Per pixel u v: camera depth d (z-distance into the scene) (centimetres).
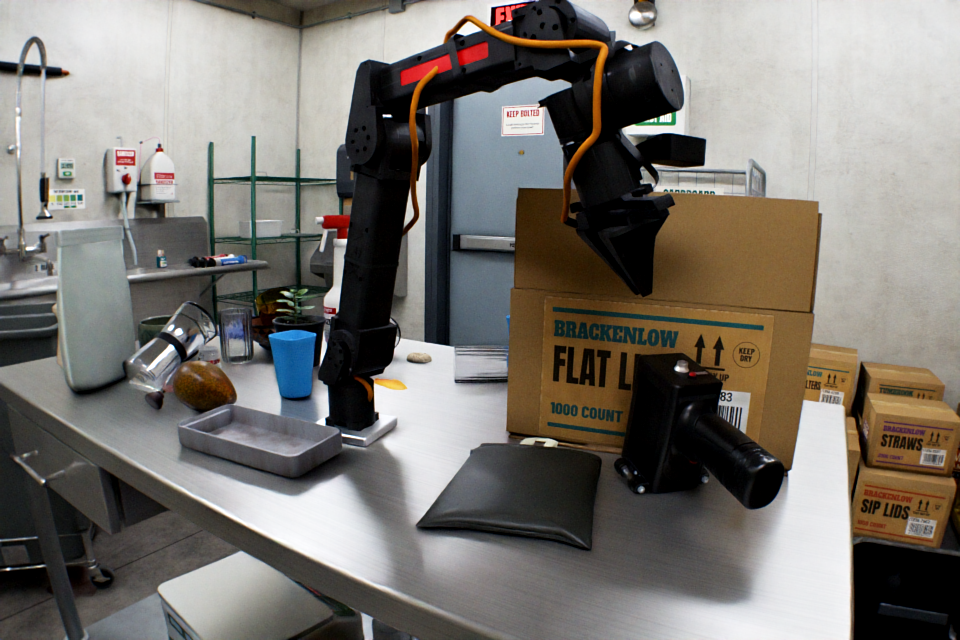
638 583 46.5
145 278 243.6
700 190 266.3
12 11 219.0
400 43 340.3
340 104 369.7
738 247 64.2
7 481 145.1
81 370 85.3
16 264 238.6
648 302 69.0
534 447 69.5
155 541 194.0
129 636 113.1
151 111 295.5
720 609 42.6
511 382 77.0
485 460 65.7
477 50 54.9
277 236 352.5
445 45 57.2
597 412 73.4
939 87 211.9
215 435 66.8
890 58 219.8
